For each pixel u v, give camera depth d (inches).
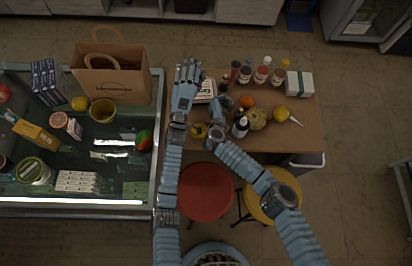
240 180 75.75
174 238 30.01
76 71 34.95
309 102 46.01
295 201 30.19
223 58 92.89
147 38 94.54
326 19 97.01
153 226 31.33
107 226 68.69
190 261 58.12
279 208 29.81
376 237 71.53
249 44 96.19
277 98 45.93
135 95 40.74
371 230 72.21
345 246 70.14
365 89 91.31
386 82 93.14
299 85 44.92
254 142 42.35
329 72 93.30
